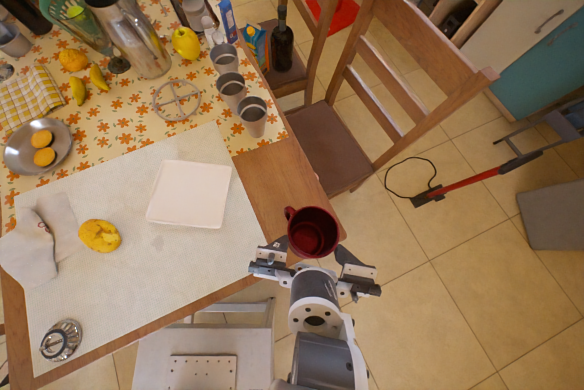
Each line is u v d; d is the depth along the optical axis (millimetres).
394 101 1503
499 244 1235
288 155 570
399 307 1145
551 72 1153
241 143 579
